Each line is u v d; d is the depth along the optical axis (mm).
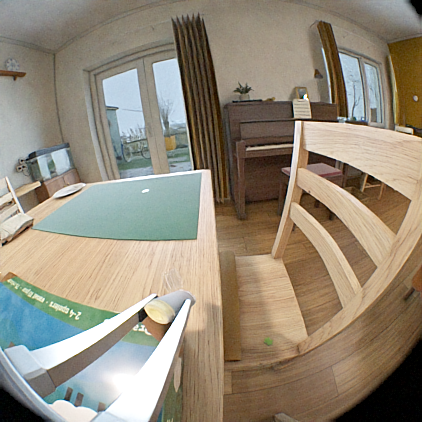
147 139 2161
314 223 316
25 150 1342
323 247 262
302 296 632
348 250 771
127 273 227
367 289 99
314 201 1531
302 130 358
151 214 410
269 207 1645
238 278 473
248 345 246
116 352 69
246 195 1717
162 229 339
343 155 224
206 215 374
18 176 1231
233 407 169
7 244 273
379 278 85
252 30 1346
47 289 170
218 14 1310
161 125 2081
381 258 97
